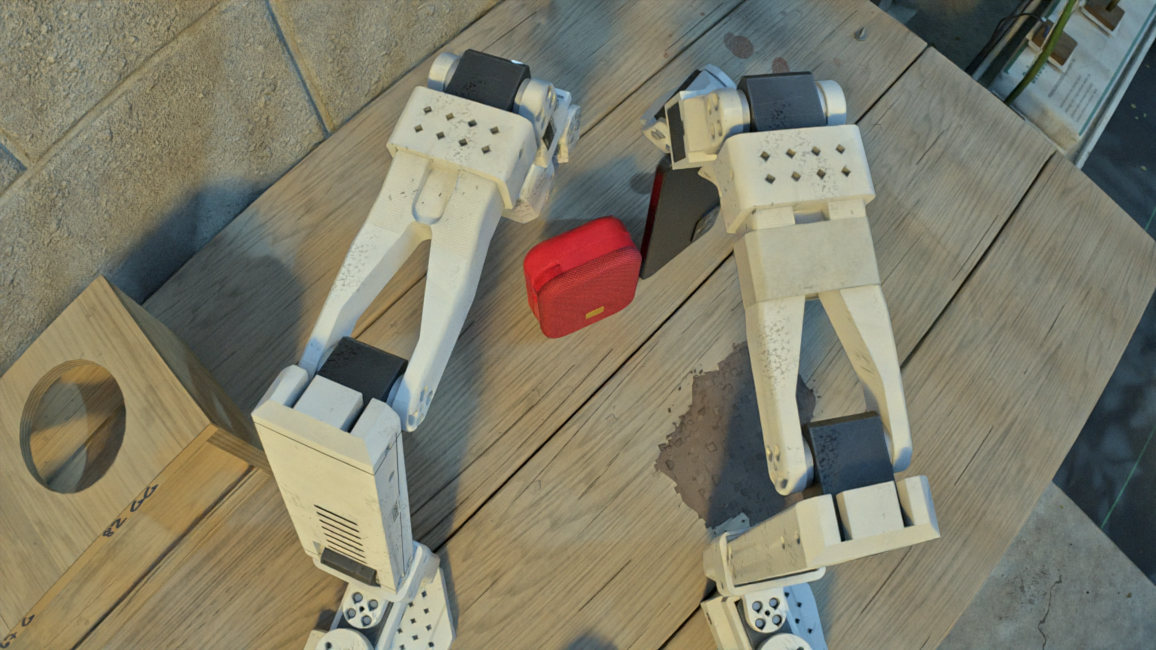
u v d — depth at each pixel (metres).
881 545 0.254
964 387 0.538
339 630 0.413
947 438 0.525
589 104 0.618
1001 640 1.250
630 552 0.501
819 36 0.646
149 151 0.504
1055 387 0.537
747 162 0.277
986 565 0.493
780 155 0.278
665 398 0.536
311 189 0.592
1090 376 0.540
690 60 0.634
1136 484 1.339
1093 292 0.564
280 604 0.487
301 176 0.596
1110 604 1.261
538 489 0.515
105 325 0.421
